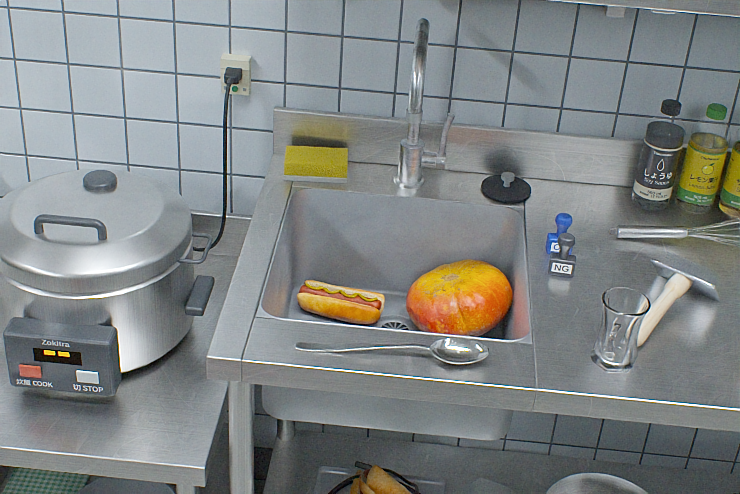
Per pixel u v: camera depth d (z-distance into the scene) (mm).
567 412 1511
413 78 1604
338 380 1514
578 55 1888
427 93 1949
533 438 2360
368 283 1996
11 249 1699
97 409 1747
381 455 2297
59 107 2025
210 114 2007
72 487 2160
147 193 1829
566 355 1561
